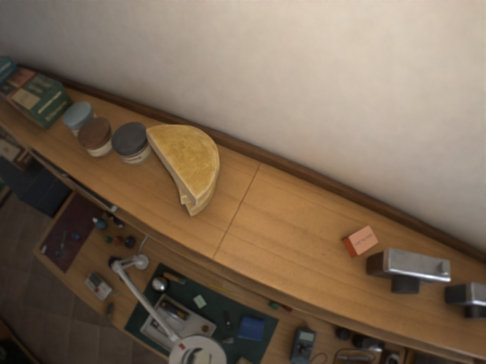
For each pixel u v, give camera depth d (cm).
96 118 39.1
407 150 25.5
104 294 84.5
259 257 32.7
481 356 23.0
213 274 95.0
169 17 24.9
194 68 31.1
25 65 55.3
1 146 83.2
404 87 19.5
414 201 32.0
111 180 37.7
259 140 38.8
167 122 44.0
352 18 16.8
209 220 35.2
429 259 26.3
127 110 46.3
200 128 41.6
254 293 91.7
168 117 42.7
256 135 38.0
